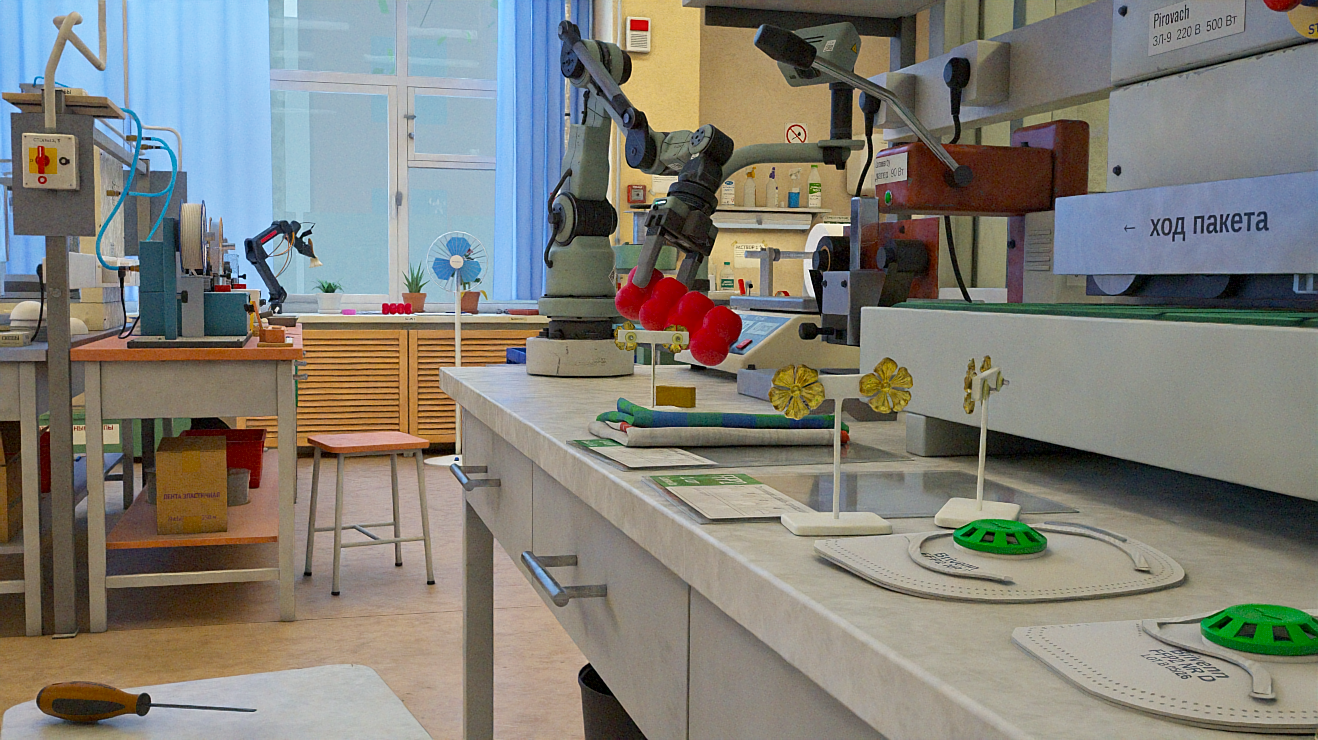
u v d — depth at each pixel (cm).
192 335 382.9
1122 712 38.0
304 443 699.5
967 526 57.1
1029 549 55.2
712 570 62.9
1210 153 97.2
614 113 161.9
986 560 54.9
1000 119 170.1
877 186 140.4
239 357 360.2
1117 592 52.1
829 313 138.3
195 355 357.1
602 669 99.9
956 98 163.7
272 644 347.6
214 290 399.8
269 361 365.1
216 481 375.7
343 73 739.3
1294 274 80.7
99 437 353.9
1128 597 52.1
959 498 70.6
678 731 79.8
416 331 710.9
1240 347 61.9
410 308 722.9
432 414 717.1
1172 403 66.8
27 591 352.0
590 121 171.3
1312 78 87.4
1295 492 58.6
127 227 544.8
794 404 64.9
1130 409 70.2
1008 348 82.2
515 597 401.9
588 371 167.4
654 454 91.6
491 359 723.7
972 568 53.6
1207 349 64.2
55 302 346.7
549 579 99.5
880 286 134.2
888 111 186.1
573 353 167.1
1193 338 65.2
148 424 548.0
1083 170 137.7
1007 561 54.8
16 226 342.5
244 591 406.2
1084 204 100.6
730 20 191.6
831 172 802.5
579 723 287.9
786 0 186.6
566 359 167.3
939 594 51.3
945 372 90.3
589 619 104.3
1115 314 74.2
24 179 334.7
